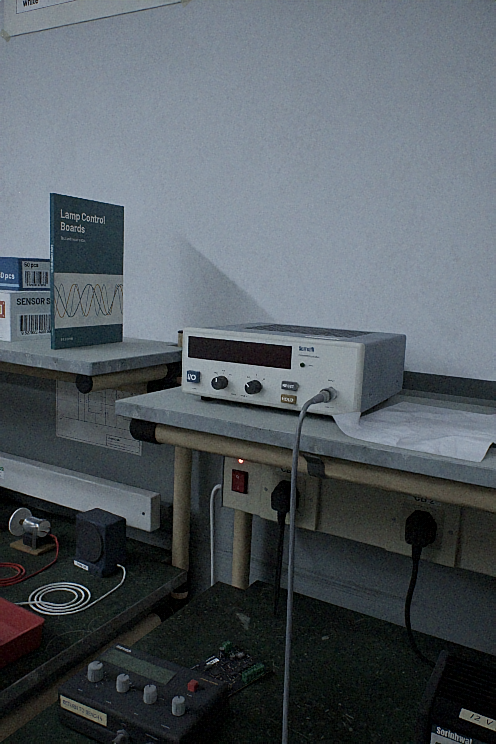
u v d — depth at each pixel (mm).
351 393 625
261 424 626
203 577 1057
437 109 781
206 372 703
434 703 607
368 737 650
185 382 719
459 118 769
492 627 823
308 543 947
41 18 1088
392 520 763
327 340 635
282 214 904
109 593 913
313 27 848
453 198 784
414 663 780
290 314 917
